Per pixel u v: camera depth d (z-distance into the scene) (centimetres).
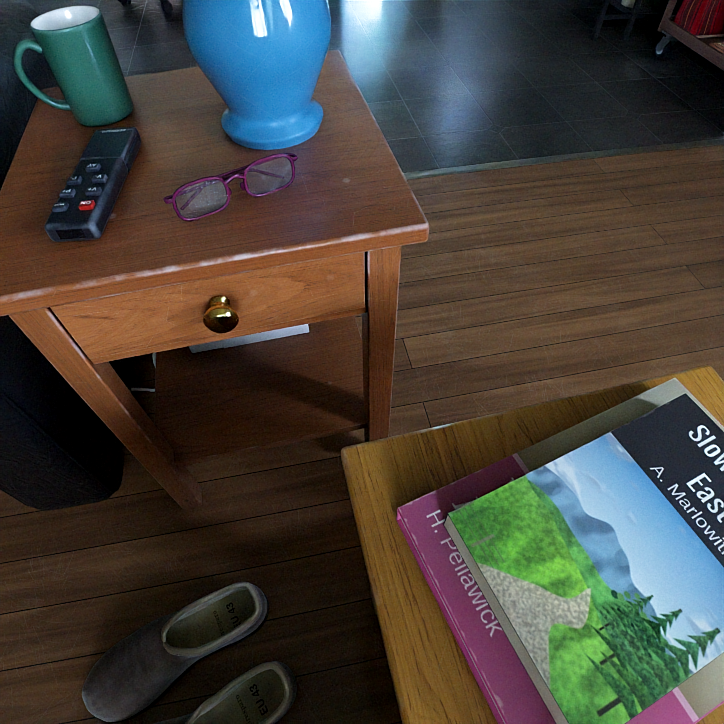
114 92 54.3
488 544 28.8
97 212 43.1
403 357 104.9
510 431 38.2
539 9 232.4
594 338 107.4
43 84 72.9
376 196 46.9
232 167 50.3
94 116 54.8
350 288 51.5
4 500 86.5
